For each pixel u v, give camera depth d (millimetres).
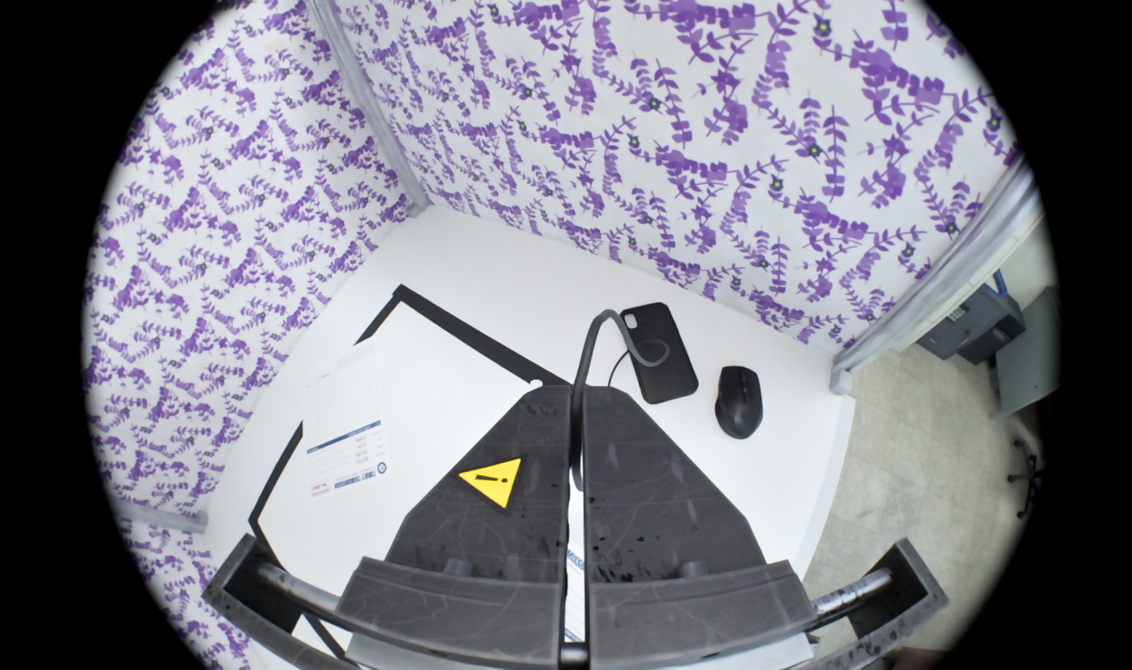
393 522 376
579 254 569
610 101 297
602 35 228
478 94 367
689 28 185
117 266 150
